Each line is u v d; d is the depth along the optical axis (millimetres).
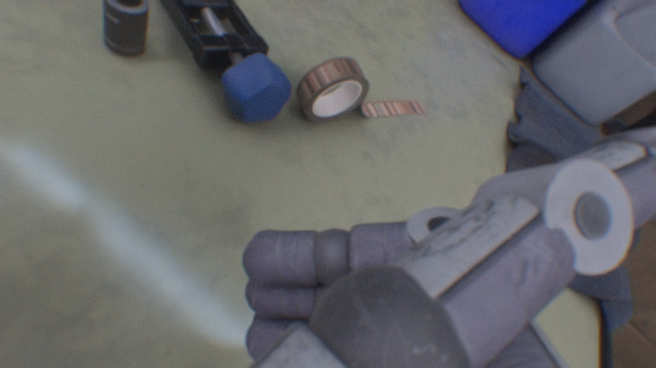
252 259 97
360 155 250
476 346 50
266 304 107
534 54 509
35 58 178
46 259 142
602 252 60
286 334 52
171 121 195
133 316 146
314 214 209
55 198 153
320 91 214
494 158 329
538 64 463
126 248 156
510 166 331
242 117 205
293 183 213
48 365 128
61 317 135
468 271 53
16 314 130
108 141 175
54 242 145
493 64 428
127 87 193
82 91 181
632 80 416
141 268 155
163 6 224
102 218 157
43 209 149
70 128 169
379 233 93
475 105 360
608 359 264
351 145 251
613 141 76
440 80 352
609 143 75
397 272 54
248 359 157
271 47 261
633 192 65
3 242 138
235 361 155
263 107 204
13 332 128
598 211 60
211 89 218
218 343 155
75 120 172
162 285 156
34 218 146
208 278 166
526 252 55
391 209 239
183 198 178
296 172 218
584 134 411
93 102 180
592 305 291
